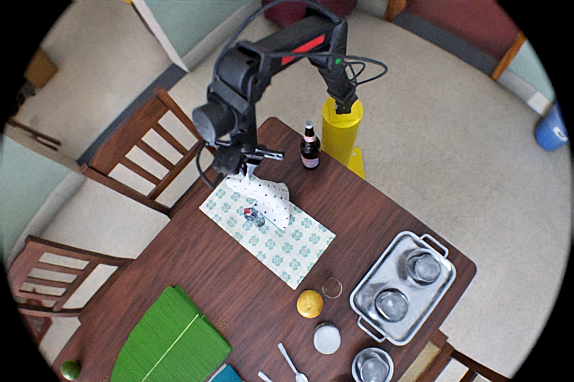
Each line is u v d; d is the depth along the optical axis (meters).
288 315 0.717
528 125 1.542
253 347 0.703
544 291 1.243
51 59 2.472
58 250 0.825
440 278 0.649
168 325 0.739
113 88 2.116
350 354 0.667
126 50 2.249
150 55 2.170
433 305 0.660
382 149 1.627
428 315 0.655
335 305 0.709
